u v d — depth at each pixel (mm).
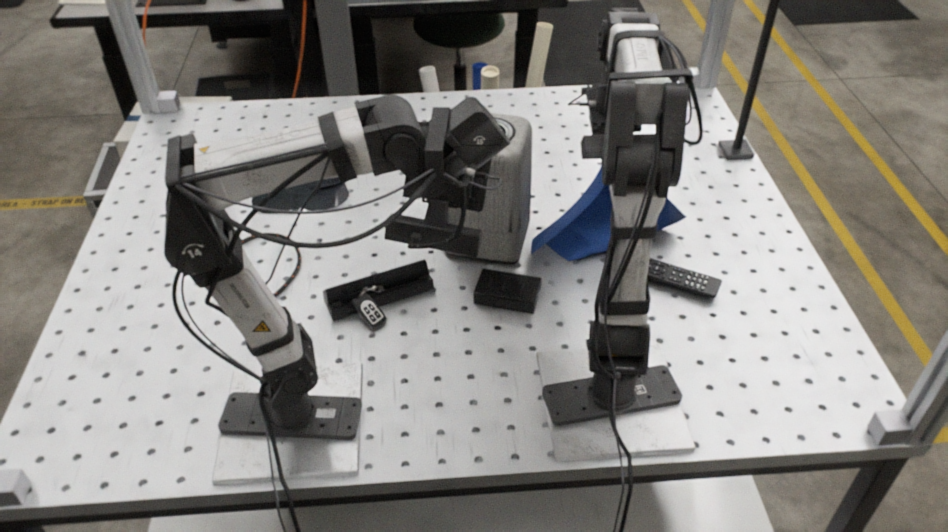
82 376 1221
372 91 2614
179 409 1172
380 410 1166
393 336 1277
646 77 932
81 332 1291
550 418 1138
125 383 1210
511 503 1705
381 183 1591
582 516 1680
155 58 3741
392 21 4017
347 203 1543
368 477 1082
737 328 1283
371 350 1255
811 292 1344
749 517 1675
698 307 1320
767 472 1151
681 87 920
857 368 1218
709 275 1378
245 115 1792
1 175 3037
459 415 1158
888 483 1196
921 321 2413
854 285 2534
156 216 1518
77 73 3638
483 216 1338
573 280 1372
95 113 3373
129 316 1317
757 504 1697
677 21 3982
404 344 1264
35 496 1065
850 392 1183
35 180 3011
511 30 3926
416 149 849
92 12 2291
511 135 1296
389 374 1218
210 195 782
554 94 1848
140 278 1387
